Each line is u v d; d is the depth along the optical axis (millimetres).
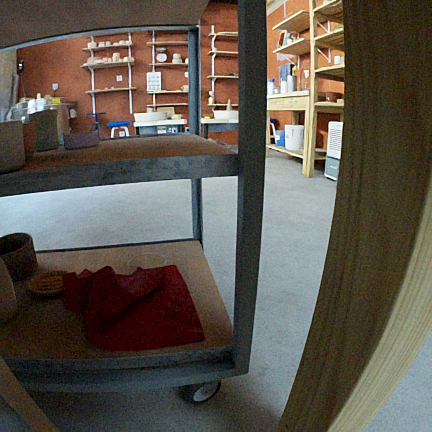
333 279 198
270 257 1014
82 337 412
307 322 675
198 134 683
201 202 725
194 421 419
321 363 213
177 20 516
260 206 304
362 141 153
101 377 368
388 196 137
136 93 3922
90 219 1383
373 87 134
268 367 543
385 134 133
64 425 372
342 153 175
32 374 345
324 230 1235
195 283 582
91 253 699
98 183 276
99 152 408
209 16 3694
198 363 438
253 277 338
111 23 486
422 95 101
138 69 3794
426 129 104
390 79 119
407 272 126
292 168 2634
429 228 118
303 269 926
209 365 407
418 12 86
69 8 361
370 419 219
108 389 363
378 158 141
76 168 265
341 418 187
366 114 145
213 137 4455
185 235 1202
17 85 3217
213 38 3768
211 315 485
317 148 2627
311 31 1823
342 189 180
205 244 1120
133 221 1356
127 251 715
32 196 1845
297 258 1000
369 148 148
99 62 3307
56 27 437
